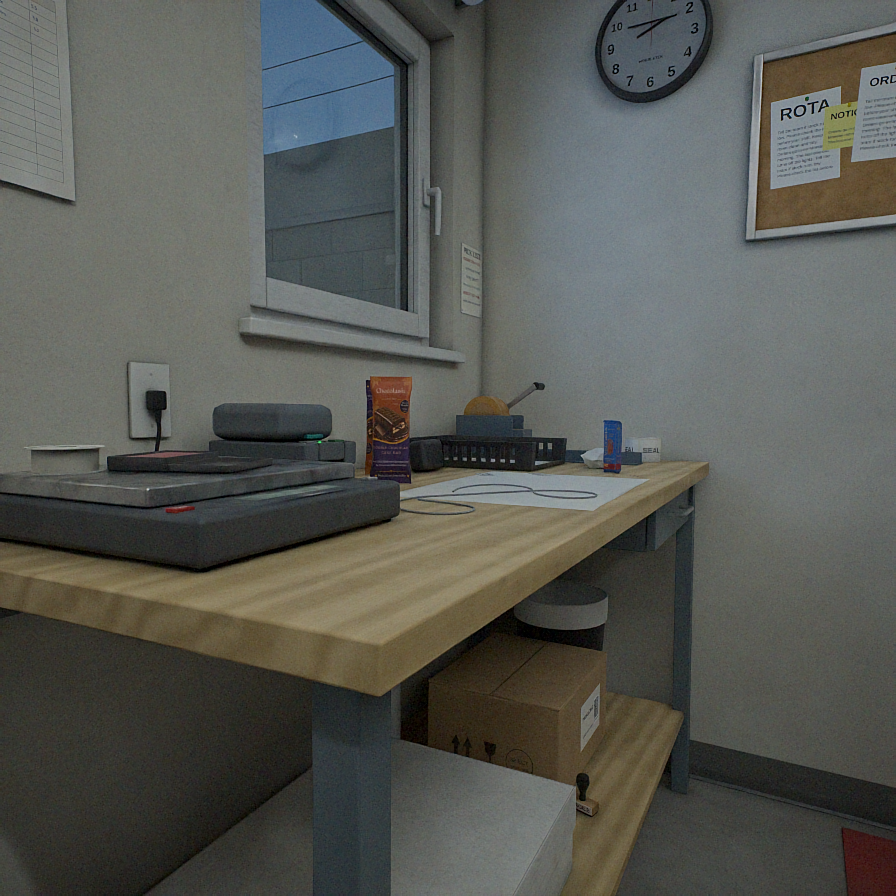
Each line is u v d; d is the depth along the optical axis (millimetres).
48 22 897
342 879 458
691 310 1824
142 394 1035
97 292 973
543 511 924
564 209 1972
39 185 890
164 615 497
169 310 1082
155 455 786
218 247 1166
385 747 474
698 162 1798
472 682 1466
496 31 2041
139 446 1042
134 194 1021
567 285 1980
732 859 1551
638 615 1935
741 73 1740
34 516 666
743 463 1785
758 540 1778
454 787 1173
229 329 1194
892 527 1640
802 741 1757
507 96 2036
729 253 1774
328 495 716
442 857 994
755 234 1723
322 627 436
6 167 855
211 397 1163
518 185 2034
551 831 1059
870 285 1635
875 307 1632
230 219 1188
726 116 1761
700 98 1788
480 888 932
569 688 1439
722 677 1839
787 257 1712
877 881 1482
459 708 1445
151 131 1044
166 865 1119
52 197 914
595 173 1925
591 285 1947
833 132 1640
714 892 1447
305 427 1060
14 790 899
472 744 1435
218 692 1202
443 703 1462
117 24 991
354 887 453
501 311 2081
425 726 1699
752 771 1814
